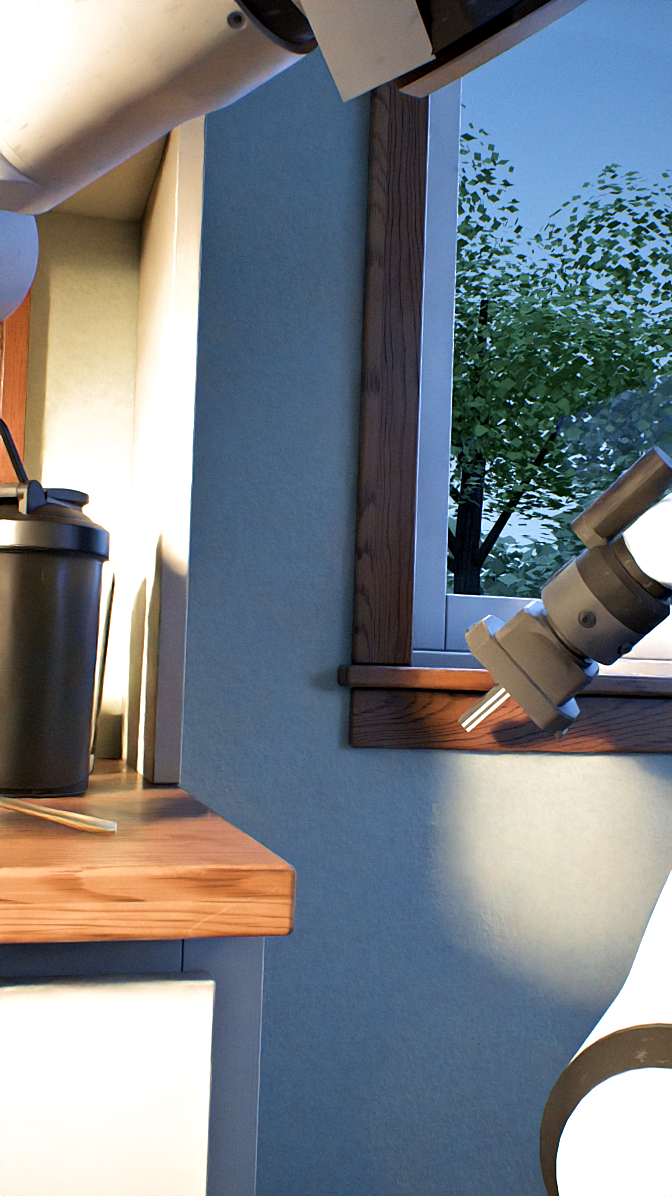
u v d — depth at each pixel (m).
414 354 1.144
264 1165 1.099
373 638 1.125
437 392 1.309
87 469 1.074
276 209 1.128
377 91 1.142
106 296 1.083
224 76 0.393
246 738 1.106
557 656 1.034
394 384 1.138
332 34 0.368
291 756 1.117
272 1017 1.105
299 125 1.137
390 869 1.140
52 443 1.067
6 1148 0.506
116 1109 0.518
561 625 1.010
